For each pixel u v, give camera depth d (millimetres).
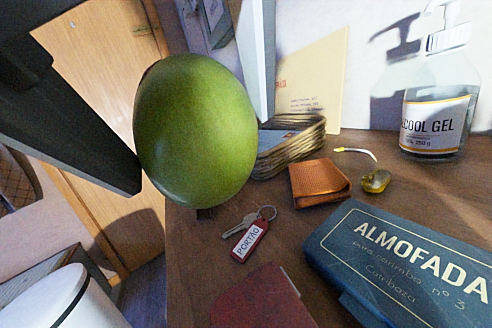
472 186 157
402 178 193
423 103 182
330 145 319
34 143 50
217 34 608
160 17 1148
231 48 693
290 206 214
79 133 63
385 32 258
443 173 180
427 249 110
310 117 355
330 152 296
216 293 151
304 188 210
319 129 304
